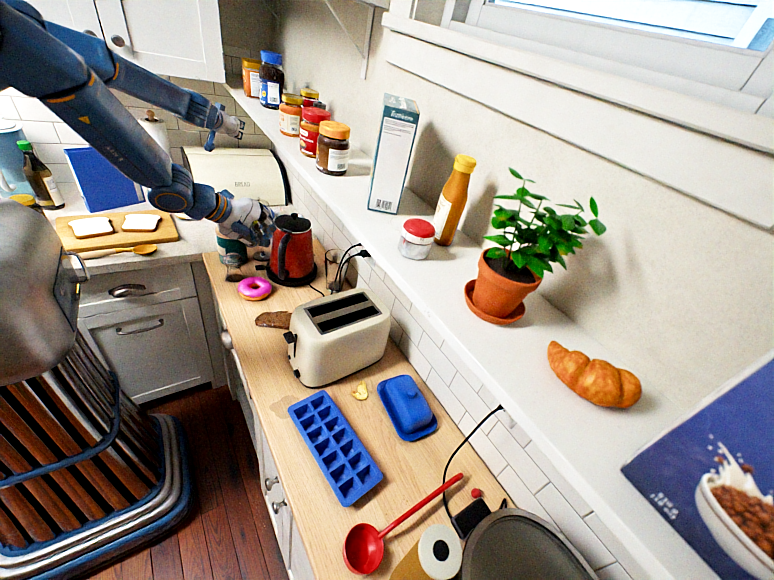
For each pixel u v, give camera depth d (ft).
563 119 1.689
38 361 2.206
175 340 4.652
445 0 2.489
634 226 1.572
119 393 3.484
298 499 2.267
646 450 1.127
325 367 2.786
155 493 3.821
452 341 1.592
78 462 2.984
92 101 1.430
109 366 4.332
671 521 1.102
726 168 1.249
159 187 1.879
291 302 3.694
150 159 1.733
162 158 1.830
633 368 1.706
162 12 3.289
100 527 3.540
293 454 2.481
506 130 2.015
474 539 1.807
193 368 5.146
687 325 1.484
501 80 1.923
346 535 2.176
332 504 2.292
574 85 1.566
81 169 3.768
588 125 1.601
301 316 2.743
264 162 5.091
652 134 1.408
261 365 2.995
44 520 3.183
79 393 2.756
